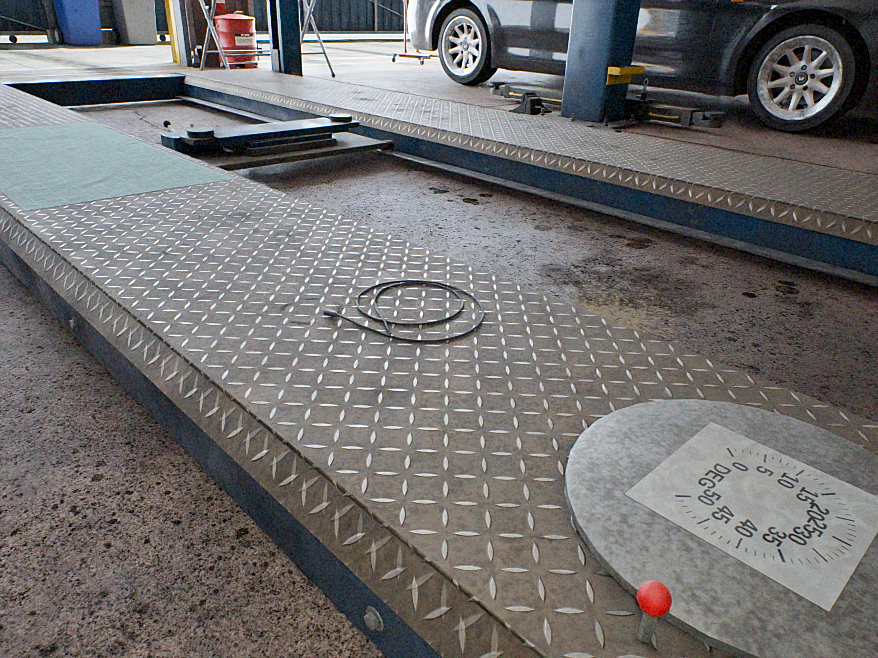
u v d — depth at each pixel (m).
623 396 0.895
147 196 1.689
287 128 2.649
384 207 2.272
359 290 1.190
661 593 0.519
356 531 0.683
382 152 2.895
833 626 0.545
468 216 2.210
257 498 0.818
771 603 0.564
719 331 1.479
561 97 4.503
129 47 8.263
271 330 1.036
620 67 3.861
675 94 5.656
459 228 2.089
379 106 3.255
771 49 3.887
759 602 0.565
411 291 1.194
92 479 0.961
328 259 1.326
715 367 0.977
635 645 0.545
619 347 1.025
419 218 2.171
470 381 0.917
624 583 0.589
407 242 1.436
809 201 1.872
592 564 0.623
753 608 0.559
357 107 3.200
